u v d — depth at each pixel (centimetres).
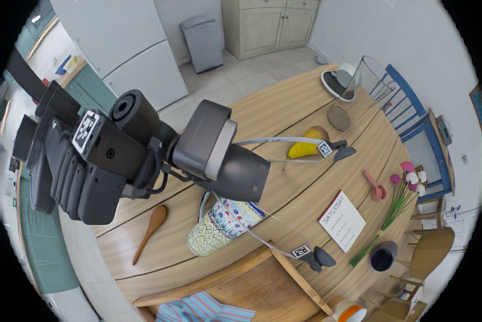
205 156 8.4
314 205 29.9
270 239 27.1
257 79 145.3
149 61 80.9
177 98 129.7
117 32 46.7
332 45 139.3
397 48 58.1
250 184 14.7
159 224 27.6
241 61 158.4
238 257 26.0
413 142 83.4
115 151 7.9
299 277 19.6
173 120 127.3
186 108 132.0
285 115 39.0
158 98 115.6
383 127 38.2
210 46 124.1
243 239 27.6
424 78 42.5
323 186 31.5
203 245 21.4
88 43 36.4
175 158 8.3
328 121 38.5
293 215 29.3
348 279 20.5
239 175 14.7
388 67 45.4
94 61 49.4
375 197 27.4
